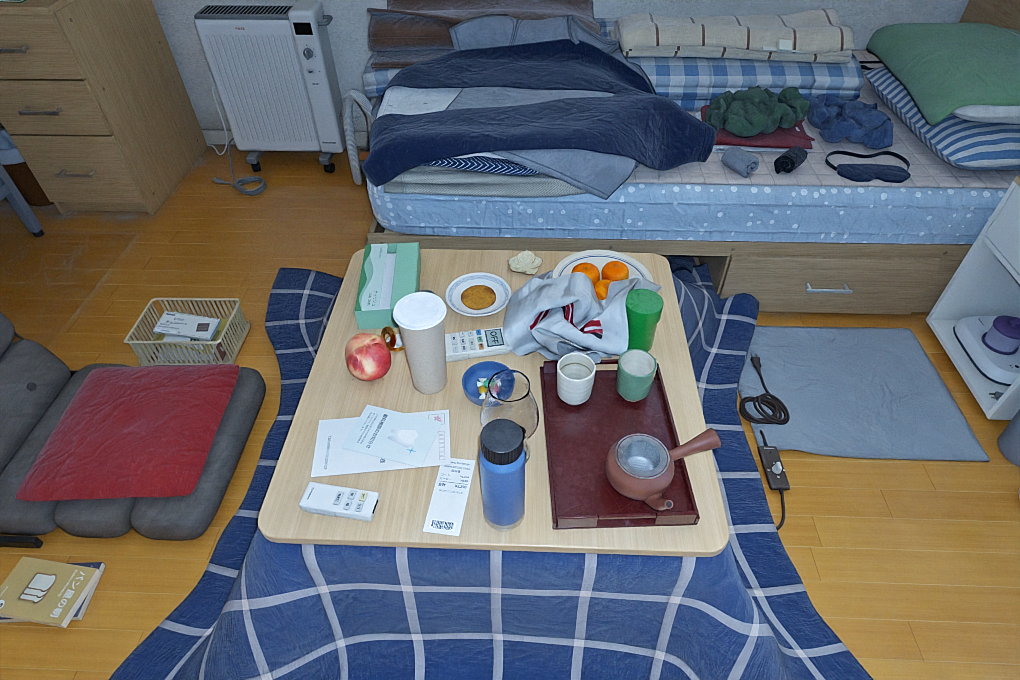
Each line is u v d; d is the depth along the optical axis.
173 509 1.332
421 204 1.672
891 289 1.796
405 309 1.062
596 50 1.824
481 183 1.566
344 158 2.588
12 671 1.196
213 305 1.818
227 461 1.447
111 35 2.050
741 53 1.850
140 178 2.216
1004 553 1.350
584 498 1.008
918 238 1.692
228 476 1.450
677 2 2.227
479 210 1.679
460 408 1.149
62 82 1.939
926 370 1.716
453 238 1.750
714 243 1.728
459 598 1.064
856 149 1.744
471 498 1.017
